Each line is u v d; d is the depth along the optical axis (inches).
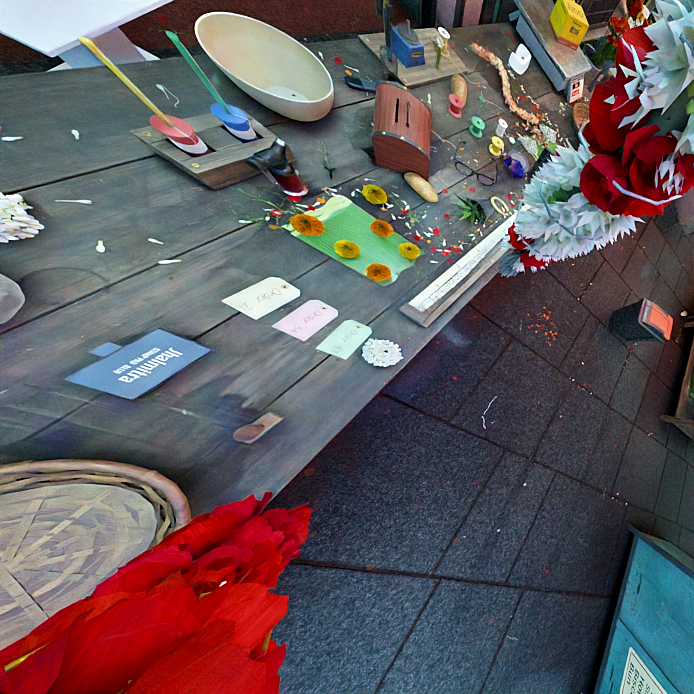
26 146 15.16
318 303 22.45
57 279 15.17
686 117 3.67
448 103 33.78
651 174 4.30
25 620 13.18
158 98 18.55
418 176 28.13
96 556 14.58
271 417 19.26
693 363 112.45
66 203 15.70
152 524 15.82
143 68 18.32
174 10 35.40
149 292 17.11
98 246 16.08
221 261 19.31
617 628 63.64
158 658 2.21
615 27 48.41
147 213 17.52
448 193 31.81
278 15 42.66
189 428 17.32
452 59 34.46
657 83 3.20
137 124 17.80
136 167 17.51
